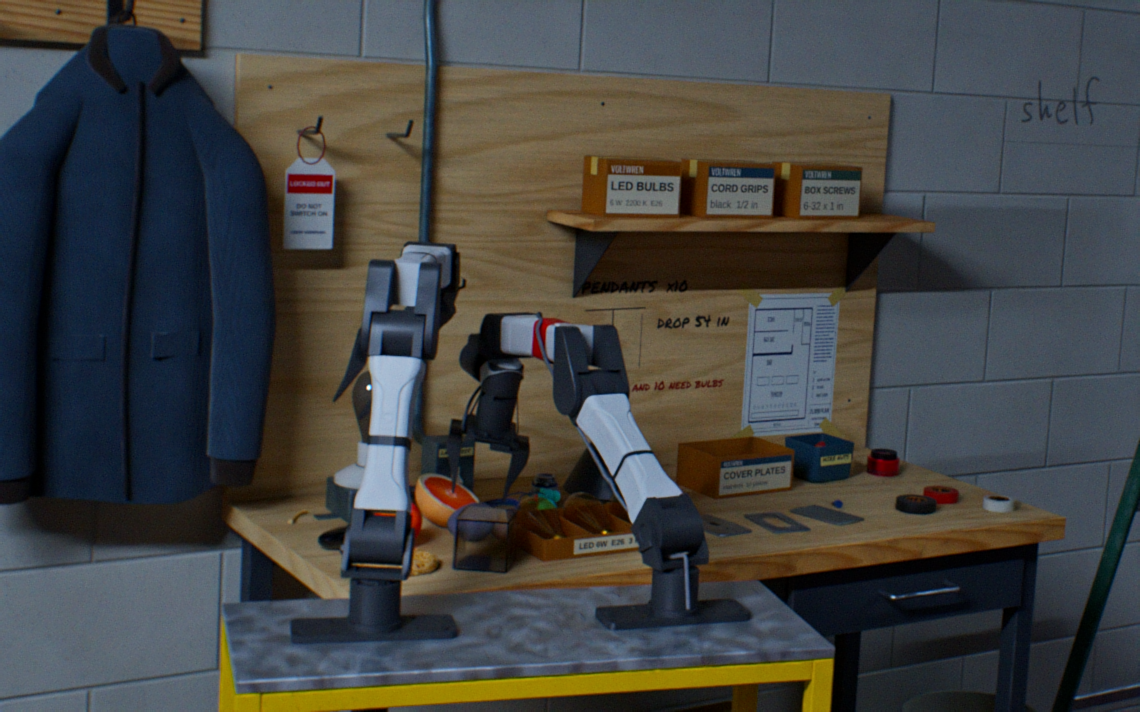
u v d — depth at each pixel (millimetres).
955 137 3673
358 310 2953
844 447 3297
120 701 2832
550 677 2153
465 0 3010
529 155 3096
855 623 2932
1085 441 4014
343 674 2065
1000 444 3863
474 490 3046
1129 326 4046
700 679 2224
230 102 2804
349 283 2937
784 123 3397
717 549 2779
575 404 2467
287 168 2795
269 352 2734
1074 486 4013
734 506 3058
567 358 2478
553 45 3116
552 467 3206
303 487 2939
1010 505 3147
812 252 3476
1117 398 4055
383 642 2184
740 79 3350
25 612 2729
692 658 2215
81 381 2601
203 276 2691
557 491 2967
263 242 2701
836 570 2893
